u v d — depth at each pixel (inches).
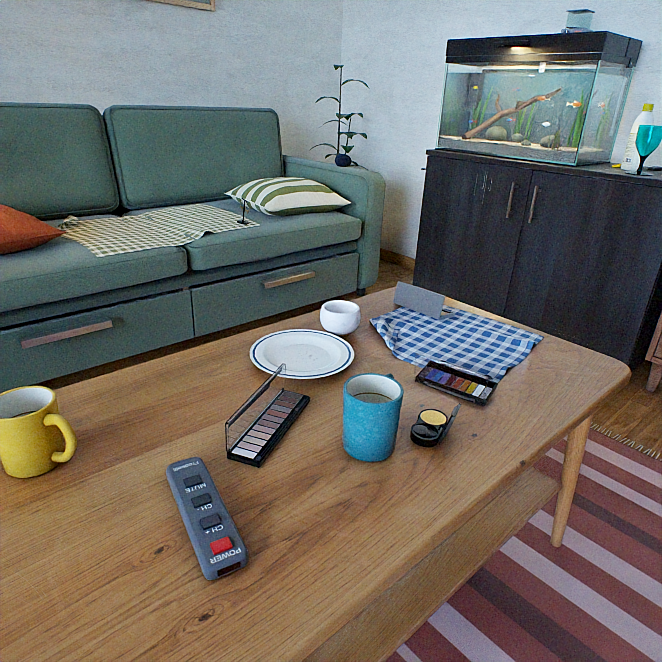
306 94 113.68
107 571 19.81
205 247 69.32
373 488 24.63
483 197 80.24
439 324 42.95
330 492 24.26
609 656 35.88
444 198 85.79
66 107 75.22
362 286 95.92
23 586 19.07
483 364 36.70
